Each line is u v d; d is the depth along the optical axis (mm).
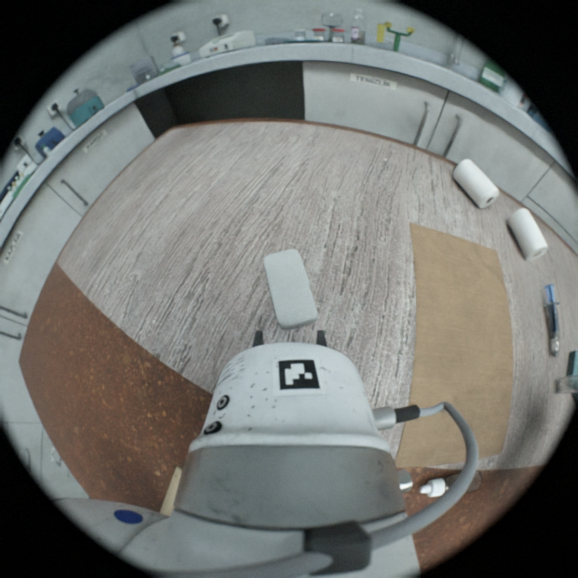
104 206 328
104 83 456
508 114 142
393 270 204
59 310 237
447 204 236
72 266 272
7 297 242
